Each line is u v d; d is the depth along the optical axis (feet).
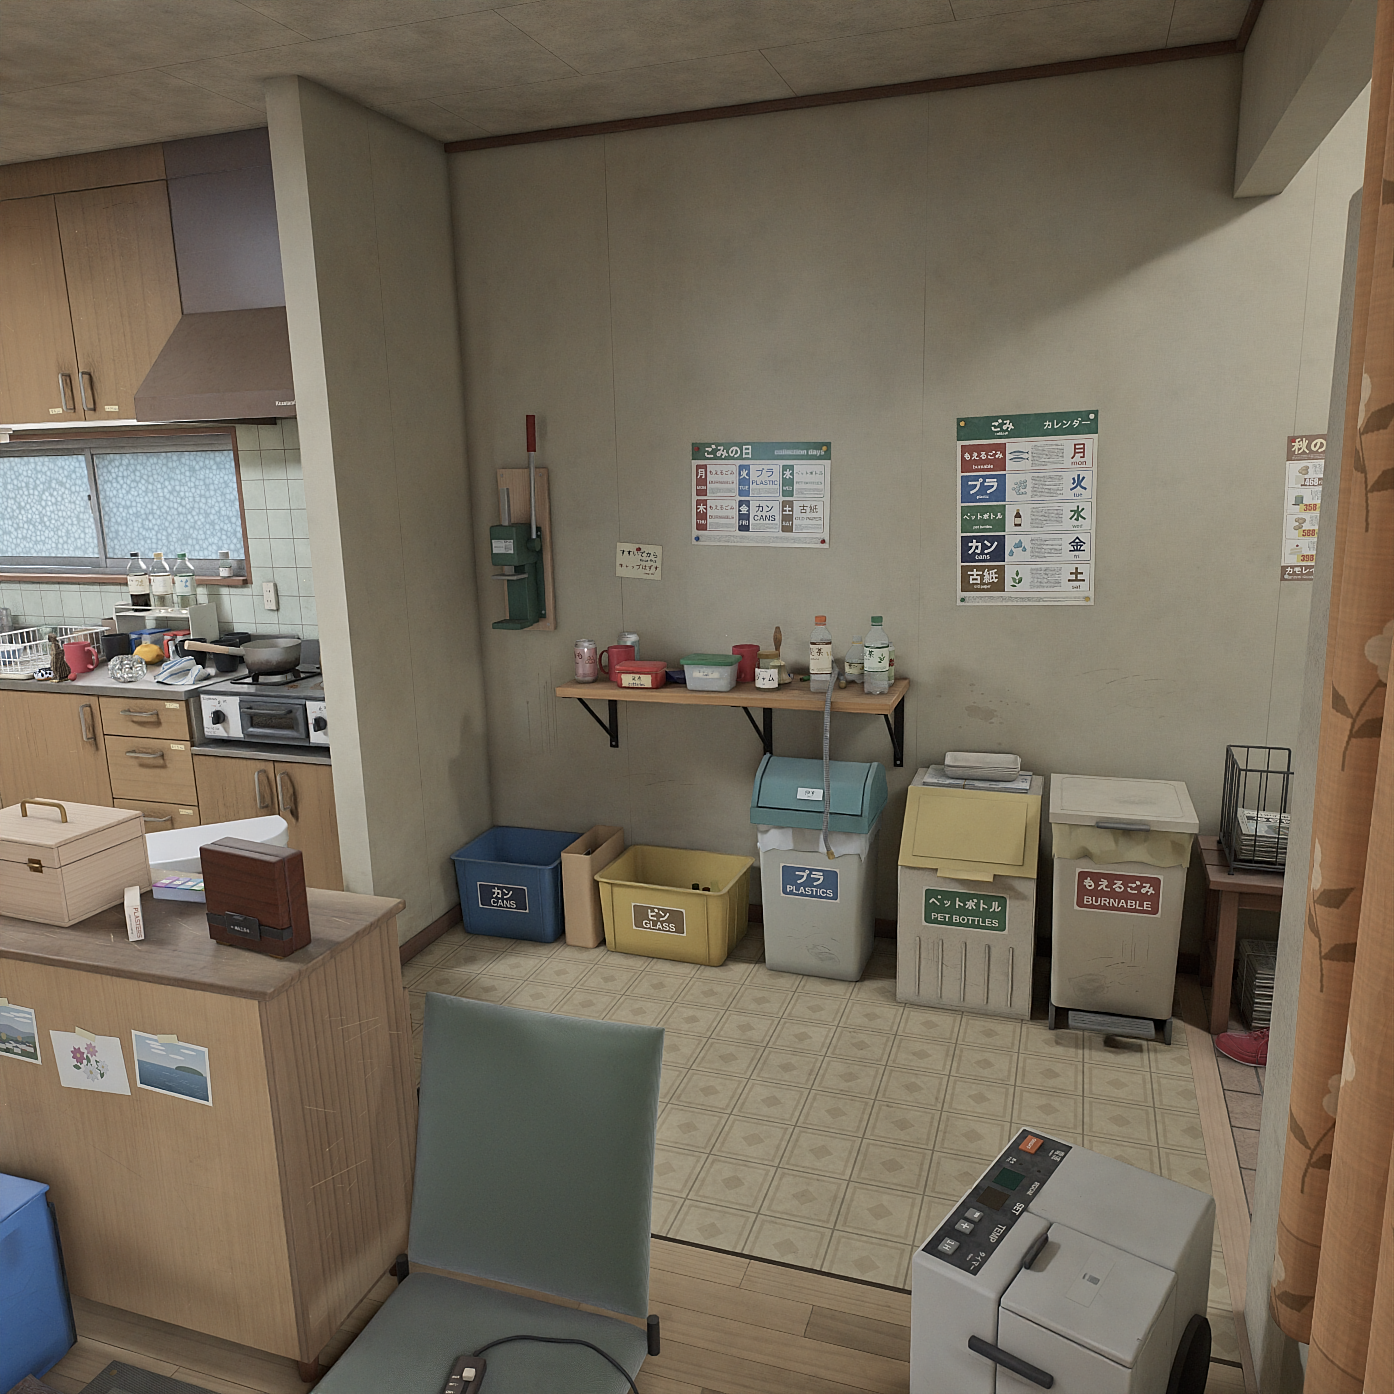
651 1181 5.896
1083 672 9.985
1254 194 8.712
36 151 10.773
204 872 5.759
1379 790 2.330
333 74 8.836
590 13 7.744
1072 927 9.051
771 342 10.271
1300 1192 2.929
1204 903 9.945
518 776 12.173
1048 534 9.828
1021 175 9.298
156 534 13.389
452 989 10.291
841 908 10.087
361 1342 5.719
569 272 10.764
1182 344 9.173
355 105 9.523
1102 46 8.643
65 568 13.875
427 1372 5.475
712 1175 7.554
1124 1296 4.553
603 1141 5.840
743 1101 8.404
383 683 10.310
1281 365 8.973
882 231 9.750
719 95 9.599
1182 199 8.953
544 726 11.931
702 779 11.451
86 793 11.882
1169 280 9.105
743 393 10.458
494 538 11.040
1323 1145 2.865
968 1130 7.979
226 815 11.300
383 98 9.454
